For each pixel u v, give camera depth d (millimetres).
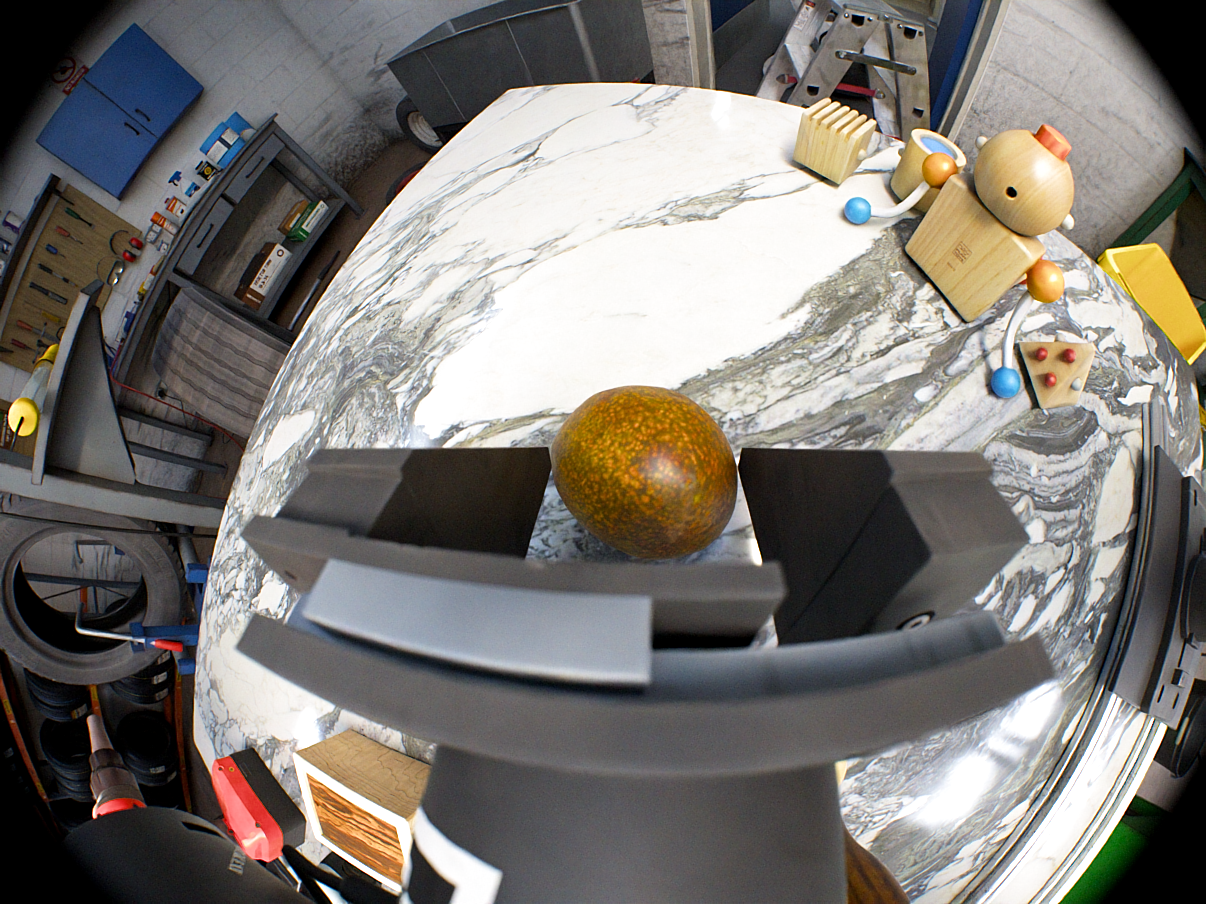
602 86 310
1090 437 119
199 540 1592
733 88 1337
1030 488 133
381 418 253
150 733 1101
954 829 88
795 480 84
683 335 209
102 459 255
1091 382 123
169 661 1237
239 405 495
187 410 1568
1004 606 124
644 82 1023
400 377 257
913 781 113
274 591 250
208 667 266
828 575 63
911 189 171
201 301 436
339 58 1178
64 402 172
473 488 80
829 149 181
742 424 189
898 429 166
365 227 1731
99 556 997
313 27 889
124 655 346
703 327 207
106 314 821
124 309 928
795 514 83
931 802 103
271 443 293
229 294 1584
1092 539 106
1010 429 144
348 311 302
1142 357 100
